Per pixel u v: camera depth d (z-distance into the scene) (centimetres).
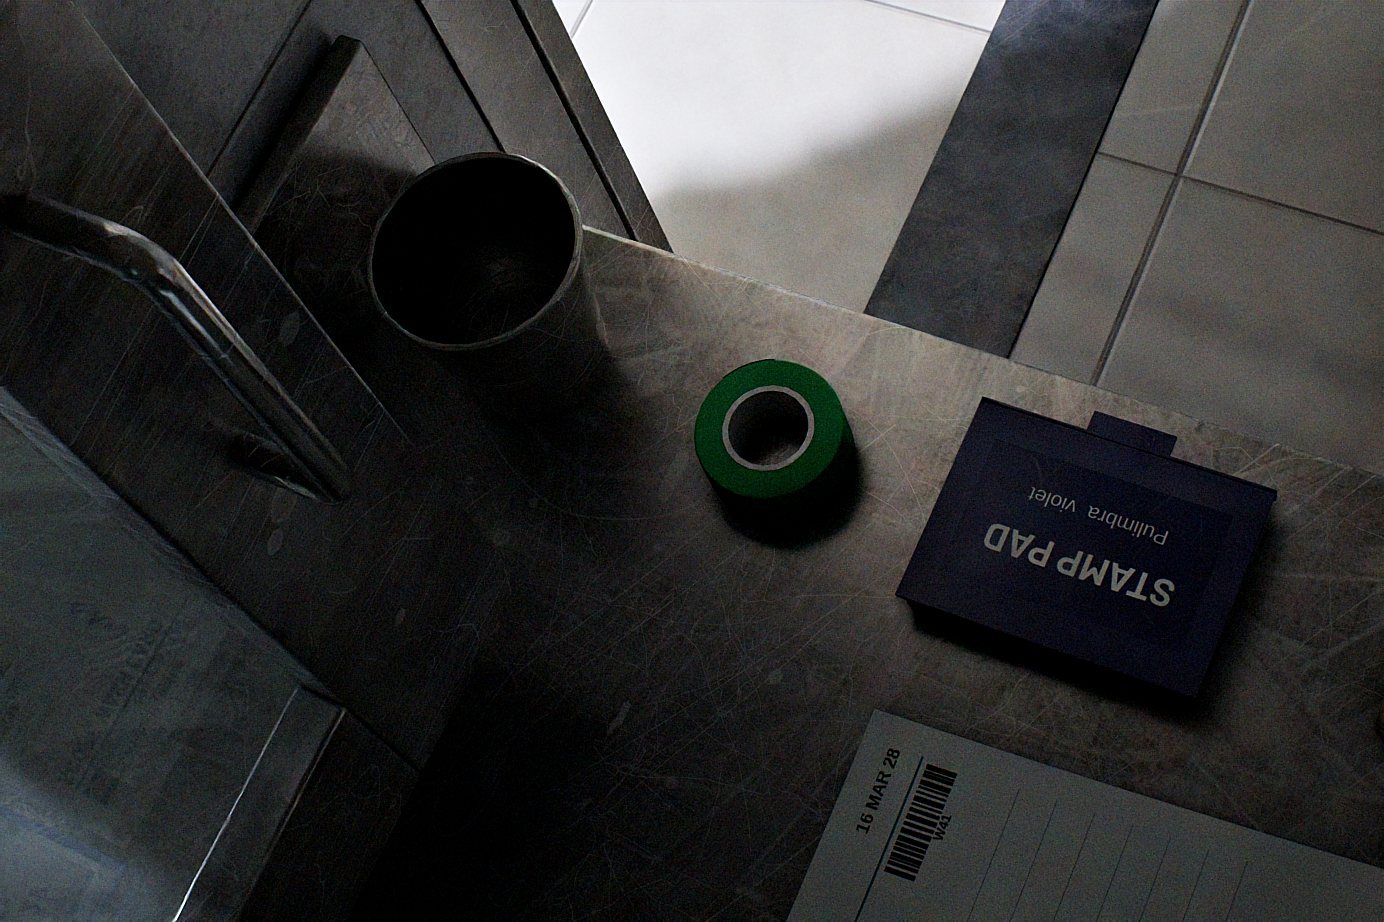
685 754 79.3
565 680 81.7
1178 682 74.7
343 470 56.3
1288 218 180.4
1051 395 82.6
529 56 99.2
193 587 61.5
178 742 74.4
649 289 88.8
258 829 66.3
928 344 84.8
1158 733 75.6
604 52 204.0
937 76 194.6
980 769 76.4
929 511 81.6
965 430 82.8
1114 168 186.3
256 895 65.8
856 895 75.3
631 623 82.2
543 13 98.9
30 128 48.5
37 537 79.6
